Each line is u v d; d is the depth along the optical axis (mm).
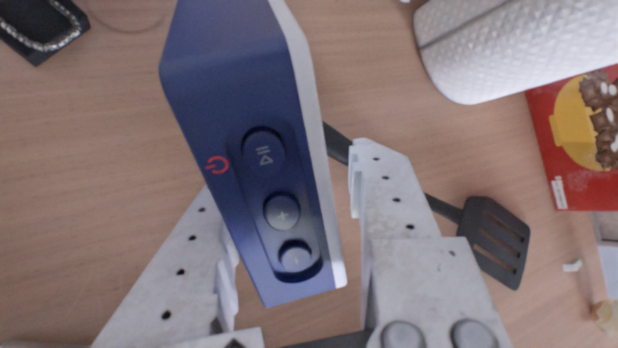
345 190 283
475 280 58
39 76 206
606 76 316
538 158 384
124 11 228
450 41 292
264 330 246
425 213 84
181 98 56
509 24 248
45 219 201
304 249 86
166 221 227
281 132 66
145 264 220
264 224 80
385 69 310
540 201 379
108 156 217
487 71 283
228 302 83
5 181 195
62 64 211
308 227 84
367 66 302
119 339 62
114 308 211
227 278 81
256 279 89
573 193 366
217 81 56
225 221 74
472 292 56
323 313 266
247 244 80
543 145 381
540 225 376
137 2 231
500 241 349
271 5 70
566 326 379
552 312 372
